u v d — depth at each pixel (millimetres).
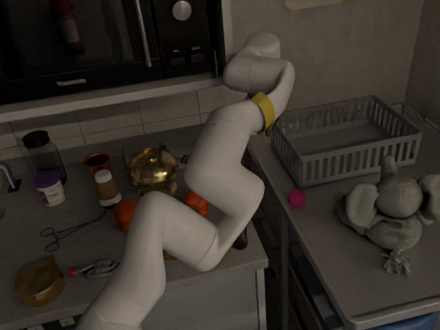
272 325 1680
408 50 1502
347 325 816
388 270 898
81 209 1215
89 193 1276
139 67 893
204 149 673
